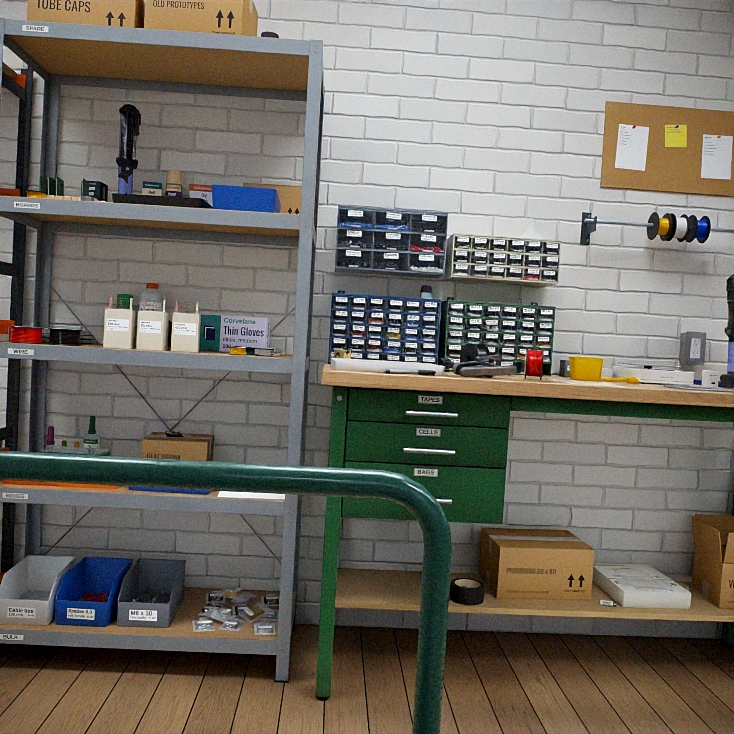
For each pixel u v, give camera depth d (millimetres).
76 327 2376
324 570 1921
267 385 2412
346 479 683
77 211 1953
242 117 2373
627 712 1967
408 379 1860
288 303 2405
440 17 2389
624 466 2480
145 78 2316
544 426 2461
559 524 2477
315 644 2294
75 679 1972
